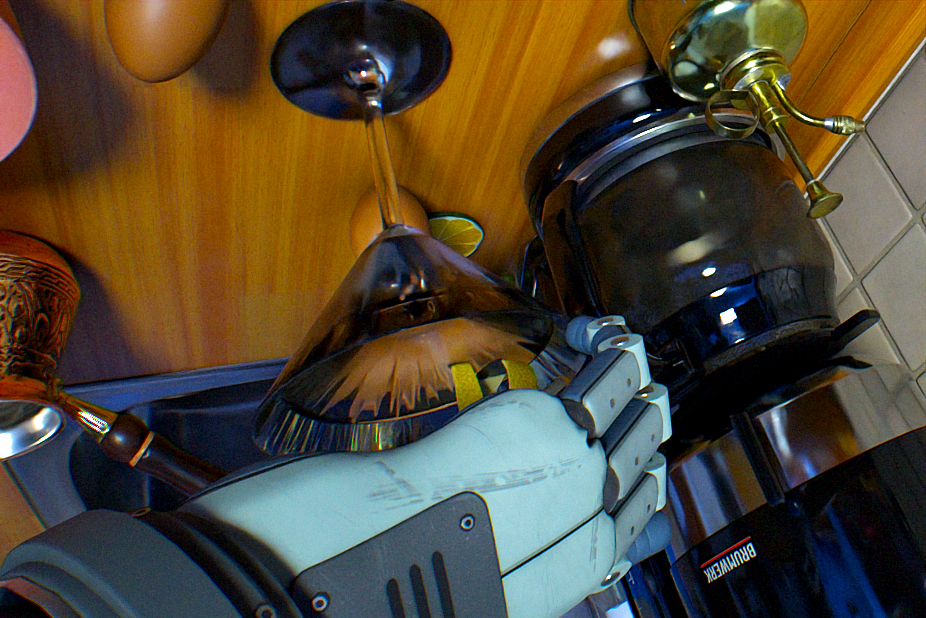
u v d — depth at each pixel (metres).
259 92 0.327
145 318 0.392
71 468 0.460
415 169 0.416
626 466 0.185
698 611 0.314
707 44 0.364
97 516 0.098
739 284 0.376
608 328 0.226
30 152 0.283
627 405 0.209
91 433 0.312
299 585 0.112
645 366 0.212
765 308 0.378
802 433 0.326
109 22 0.230
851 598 0.286
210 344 0.438
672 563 0.336
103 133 0.297
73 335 0.371
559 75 0.417
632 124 0.411
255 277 0.414
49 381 0.296
